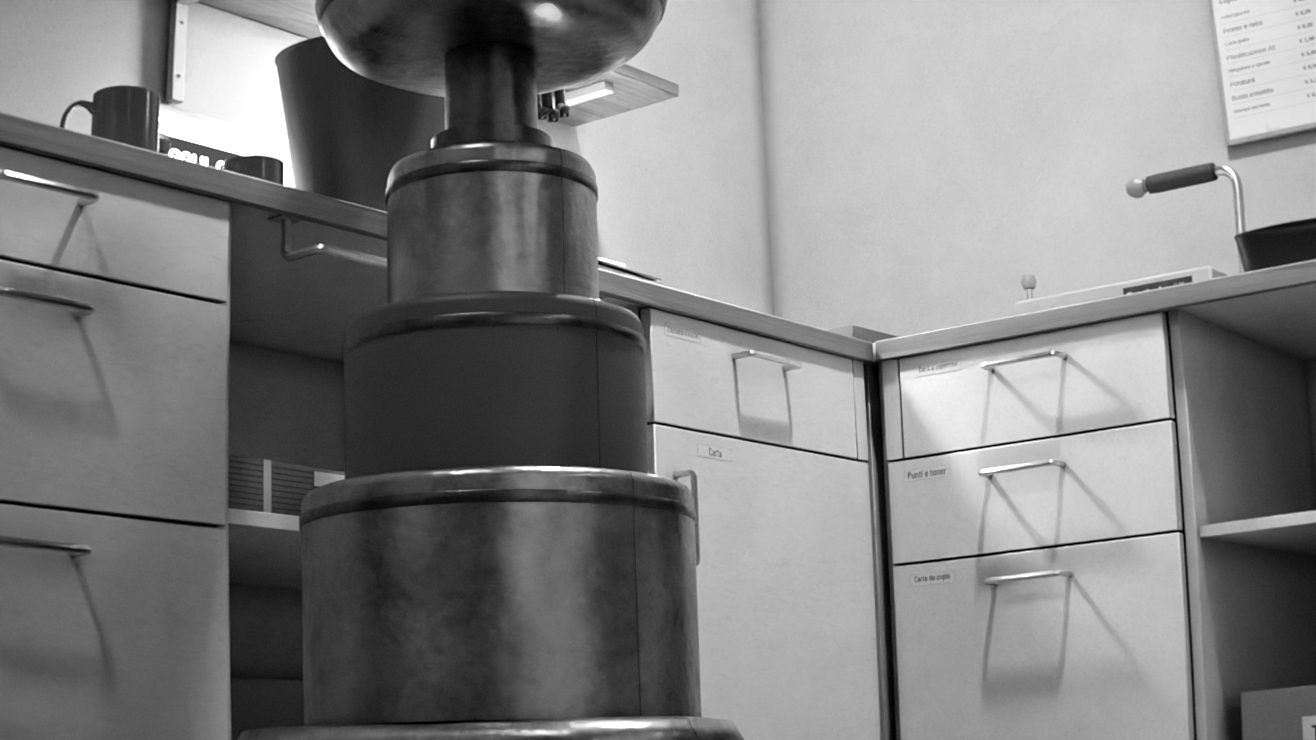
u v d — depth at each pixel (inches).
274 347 118.87
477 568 70.92
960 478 123.53
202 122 113.87
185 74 118.81
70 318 80.42
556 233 77.97
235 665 113.47
